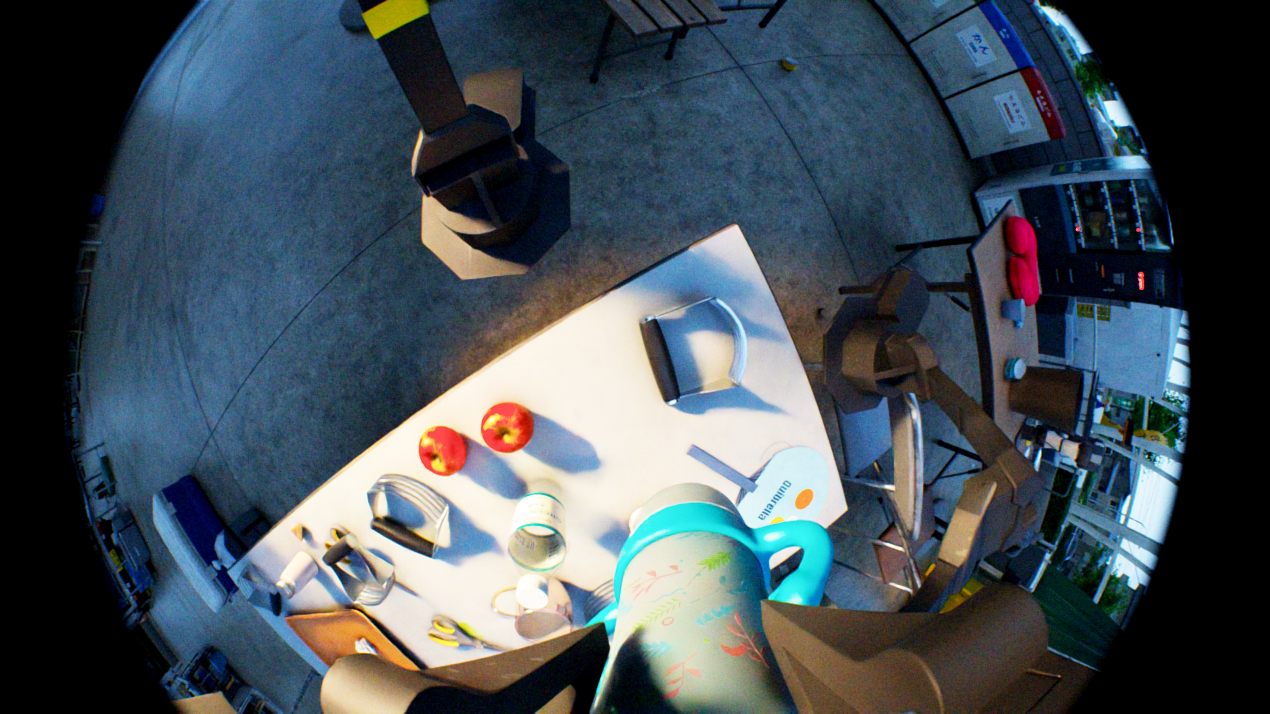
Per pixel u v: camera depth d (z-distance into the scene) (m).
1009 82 0.614
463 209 0.336
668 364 0.455
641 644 0.080
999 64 0.588
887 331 0.447
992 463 0.209
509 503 0.478
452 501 0.464
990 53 0.590
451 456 0.400
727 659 0.065
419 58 0.155
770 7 0.877
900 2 0.864
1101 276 0.540
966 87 0.958
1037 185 0.794
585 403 0.474
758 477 0.537
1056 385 0.485
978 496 0.162
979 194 1.280
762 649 0.070
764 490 0.540
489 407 0.454
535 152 0.403
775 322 0.501
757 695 0.052
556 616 0.485
